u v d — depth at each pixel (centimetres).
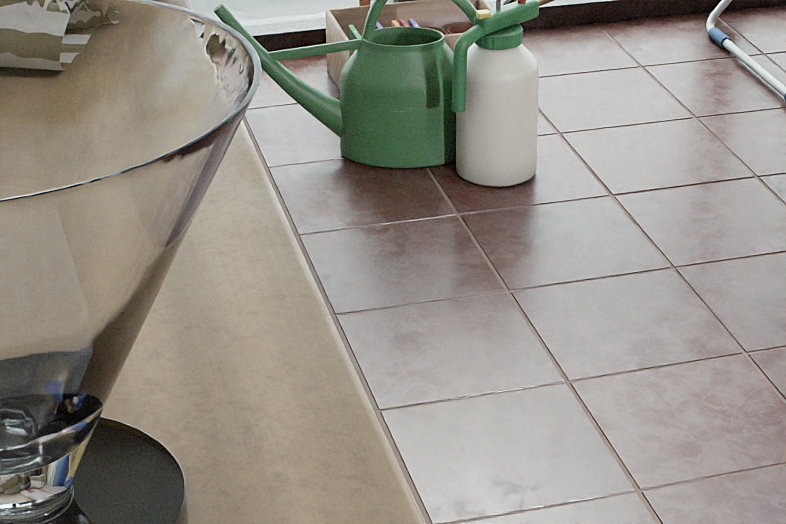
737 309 240.5
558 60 326.3
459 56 265.4
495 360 229.1
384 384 224.0
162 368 54.7
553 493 201.9
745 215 266.8
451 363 228.5
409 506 48.0
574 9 342.1
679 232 261.9
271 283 59.7
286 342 56.1
